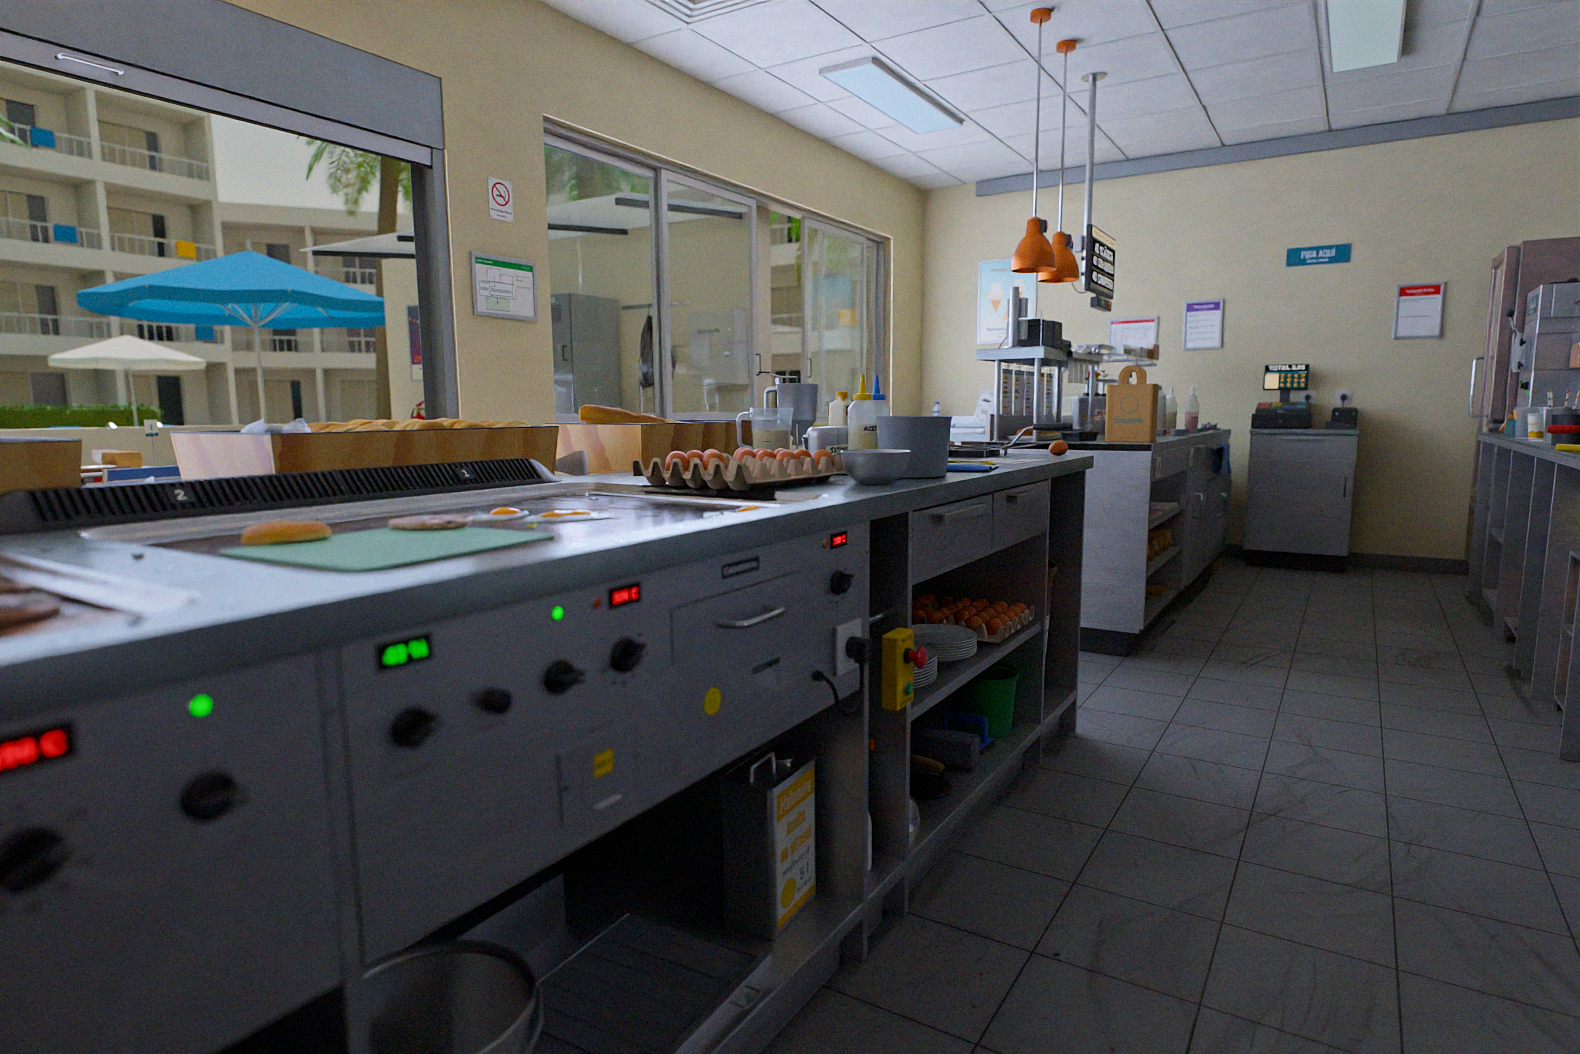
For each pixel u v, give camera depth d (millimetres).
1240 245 5974
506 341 3746
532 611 930
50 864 570
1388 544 5736
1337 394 5777
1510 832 2215
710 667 1200
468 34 3492
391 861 809
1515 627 3720
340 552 1090
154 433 4918
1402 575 5560
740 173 5041
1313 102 5085
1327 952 1735
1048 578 2682
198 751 665
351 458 1642
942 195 7012
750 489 1674
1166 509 4131
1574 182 5061
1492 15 3942
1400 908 1885
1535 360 4366
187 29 2679
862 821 1629
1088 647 3872
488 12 3562
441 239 3468
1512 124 5144
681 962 1447
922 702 1847
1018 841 2187
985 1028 1529
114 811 621
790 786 1547
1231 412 6123
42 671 564
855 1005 1590
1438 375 5495
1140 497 3637
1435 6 3863
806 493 1594
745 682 1273
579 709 997
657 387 4737
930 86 4802
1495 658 3733
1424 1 3815
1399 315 5558
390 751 801
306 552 1091
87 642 590
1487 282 5318
